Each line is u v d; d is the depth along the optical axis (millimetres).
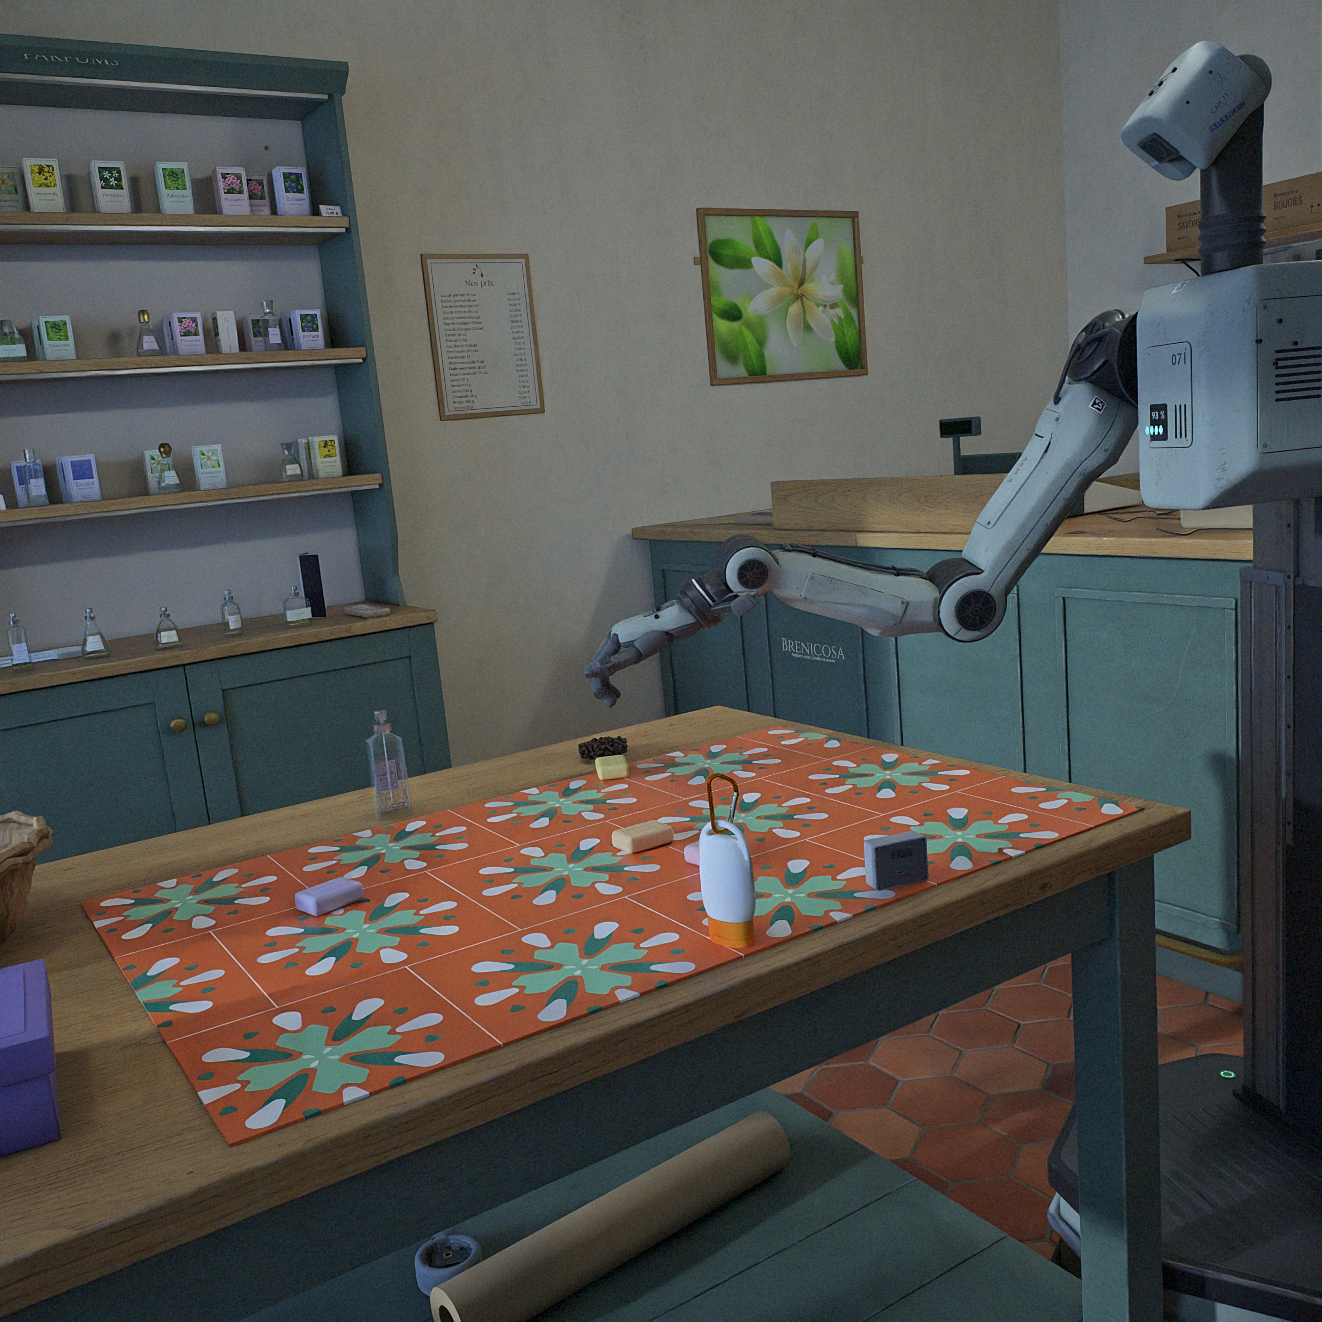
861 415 4347
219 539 3199
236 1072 867
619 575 3881
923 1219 1564
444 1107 818
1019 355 4741
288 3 3174
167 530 3128
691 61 3831
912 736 3018
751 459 4110
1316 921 1497
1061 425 1495
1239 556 2172
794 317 4138
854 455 4349
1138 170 4508
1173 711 2396
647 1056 904
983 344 4632
